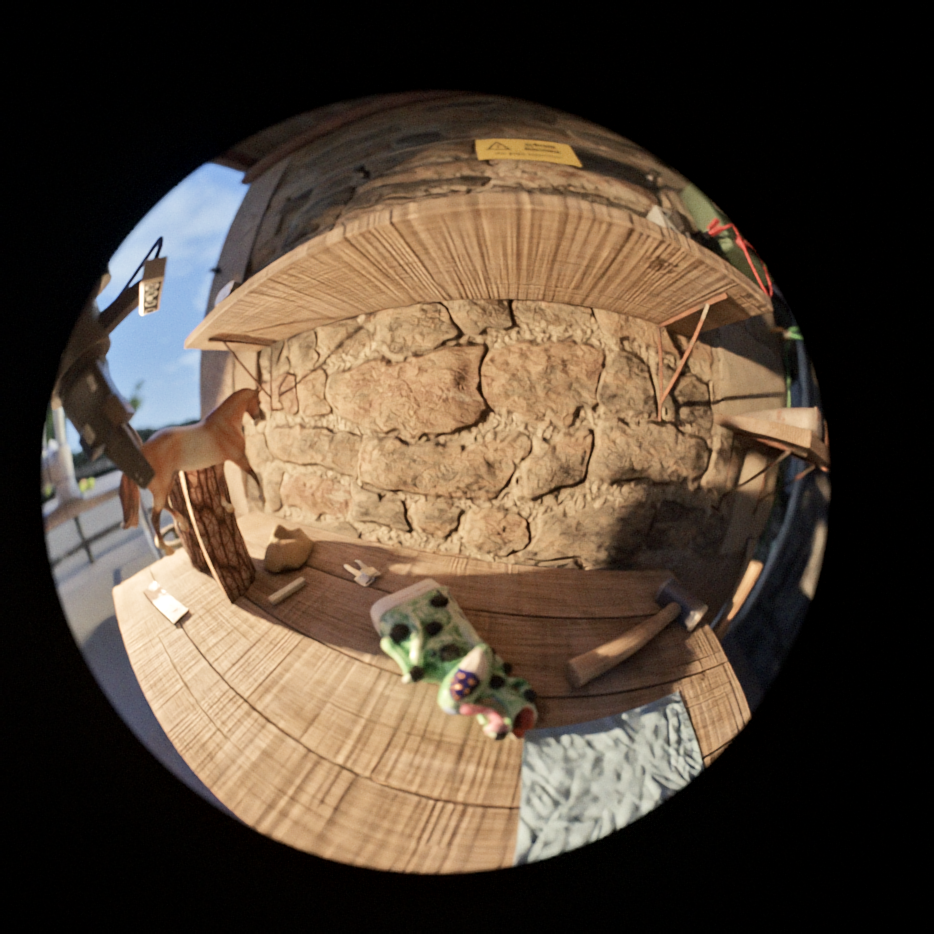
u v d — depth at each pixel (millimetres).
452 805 63
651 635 177
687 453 274
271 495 586
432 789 79
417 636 202
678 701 87
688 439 271
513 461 390
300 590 317
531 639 244
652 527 341
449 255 190
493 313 322
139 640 101
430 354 367
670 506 319
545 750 104
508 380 348
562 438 353
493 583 356
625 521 348
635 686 137
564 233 118
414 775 93
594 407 326
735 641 396
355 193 274
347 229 136
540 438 366
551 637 241
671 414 275
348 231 137
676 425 277
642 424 300
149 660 89
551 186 181
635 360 277
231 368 500
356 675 196
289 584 311
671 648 160
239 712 107
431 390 378
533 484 382
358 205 284
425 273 232
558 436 356
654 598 252
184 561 307
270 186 253
